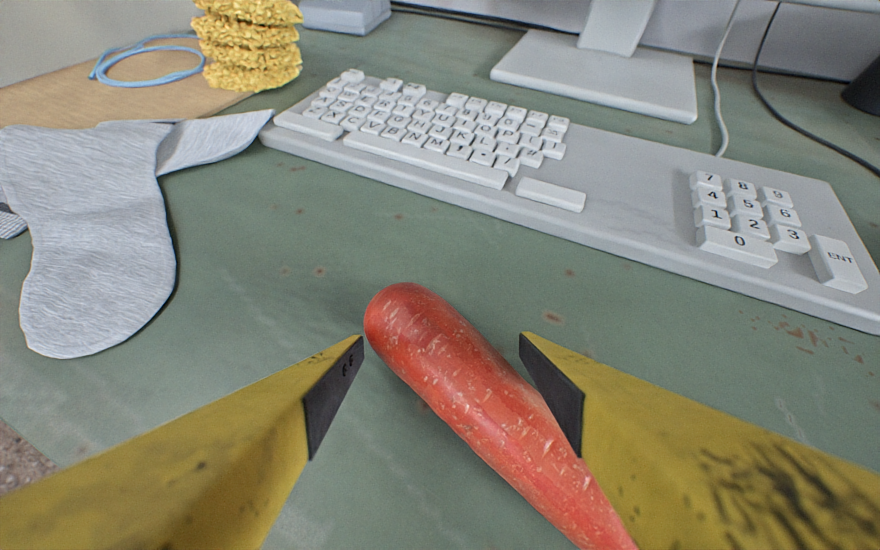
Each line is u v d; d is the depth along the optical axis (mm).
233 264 186
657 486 51
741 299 184
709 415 63
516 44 402
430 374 115
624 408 67
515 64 359
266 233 203
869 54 389
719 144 290
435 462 129
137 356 151
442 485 124
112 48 358
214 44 294
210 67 325
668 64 376
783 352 164
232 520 51
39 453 750
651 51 402
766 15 401
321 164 250
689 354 162
